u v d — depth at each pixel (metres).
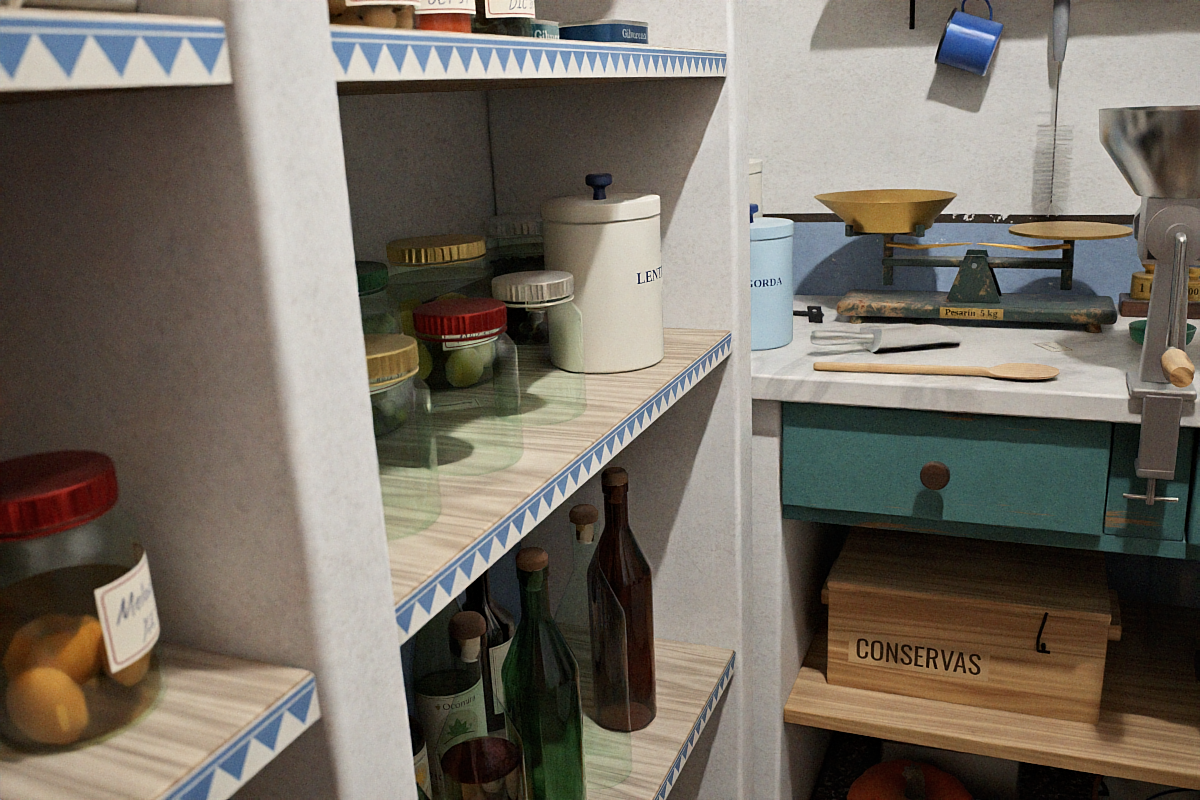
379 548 0.589
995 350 1.445
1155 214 1.153
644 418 1.009
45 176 0.531
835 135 1.804
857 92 1.769
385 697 0.603
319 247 0.522
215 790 0.486
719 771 1.472
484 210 1.345
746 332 1.321
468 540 0.706
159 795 0.454
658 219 1.106
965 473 1.334
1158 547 1.285
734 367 1.297
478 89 1.191
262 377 0.511
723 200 1.243
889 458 1.367
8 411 0.593
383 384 0.685
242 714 0.512
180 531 0.564
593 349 1.100
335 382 0.542
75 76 0.390
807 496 1.427
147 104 0.492
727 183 1.235
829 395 1.354
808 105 1.807
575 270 1.082
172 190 0.500
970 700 1.539
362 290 0.894
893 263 1.635
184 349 0.526
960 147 1.730
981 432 1.312
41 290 0.555
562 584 1.486
